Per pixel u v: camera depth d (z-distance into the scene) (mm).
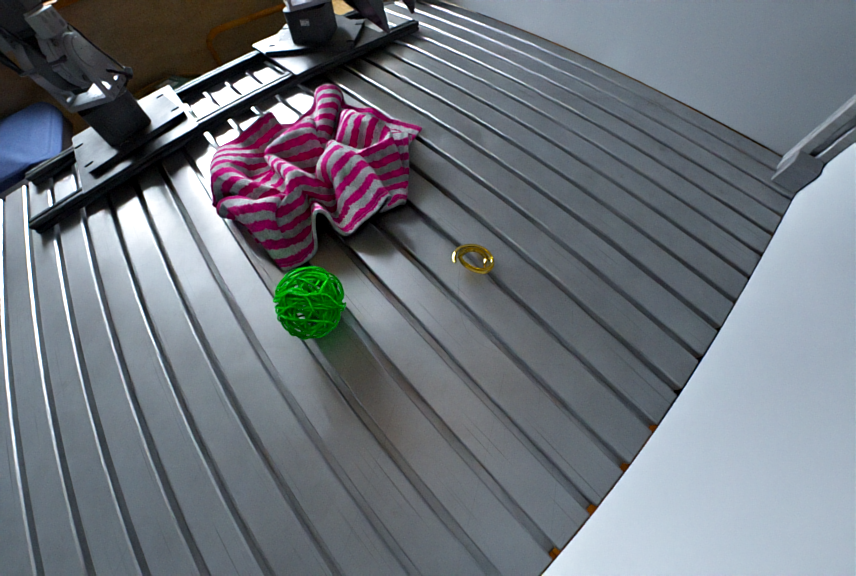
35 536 234
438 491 241
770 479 127
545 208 369
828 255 214
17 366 309
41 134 891
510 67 527
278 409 278
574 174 394
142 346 314
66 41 329
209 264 374
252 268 353
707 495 151
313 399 282
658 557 144
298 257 342
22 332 330
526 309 322
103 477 252
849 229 212
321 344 306
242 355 304
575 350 292
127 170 428
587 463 242
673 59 439
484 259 331
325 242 363
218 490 248
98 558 221
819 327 171
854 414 115
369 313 319
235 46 1379
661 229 347
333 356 300
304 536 229
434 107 475
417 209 382
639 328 294
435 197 385
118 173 422
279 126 416
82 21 975
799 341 178
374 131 393
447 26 621
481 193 385
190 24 1203
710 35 386
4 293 365
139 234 391
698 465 174
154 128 451
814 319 180
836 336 154
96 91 403
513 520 227
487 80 508
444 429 275
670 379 269
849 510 92
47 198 448
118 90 408
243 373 296
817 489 106
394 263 344
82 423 276
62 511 239
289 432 269
